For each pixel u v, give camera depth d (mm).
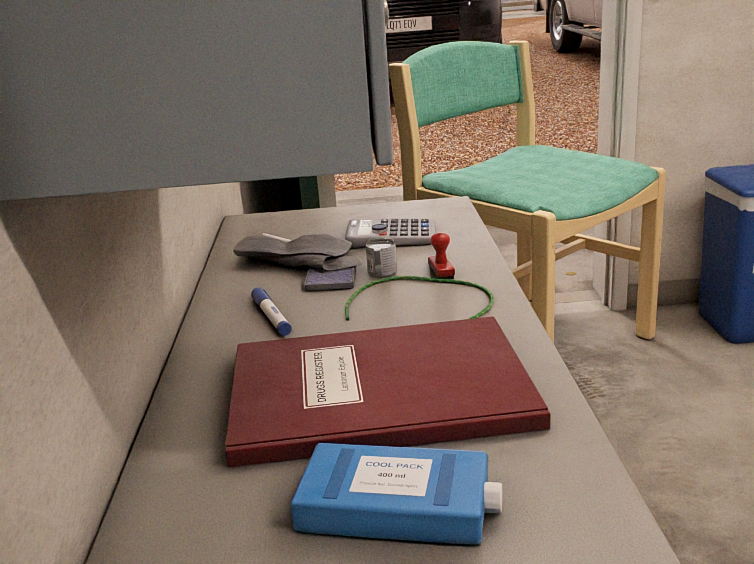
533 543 632
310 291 1140
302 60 516
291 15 506
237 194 1729
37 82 513
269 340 957
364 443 759
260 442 758
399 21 6852
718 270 2810
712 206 2805
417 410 789
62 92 516
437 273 1139
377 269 1201
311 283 1140
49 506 595
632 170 2617
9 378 546
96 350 729
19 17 498
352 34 512
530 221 2324
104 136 527
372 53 519
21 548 543
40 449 587
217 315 1085
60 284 654
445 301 1075
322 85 522
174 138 530
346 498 649
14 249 571
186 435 812
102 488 714
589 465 720
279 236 1377
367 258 1169
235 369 895
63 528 618
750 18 2731
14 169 532
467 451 697
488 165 2802
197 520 687
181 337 1028
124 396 801
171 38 507
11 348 553
